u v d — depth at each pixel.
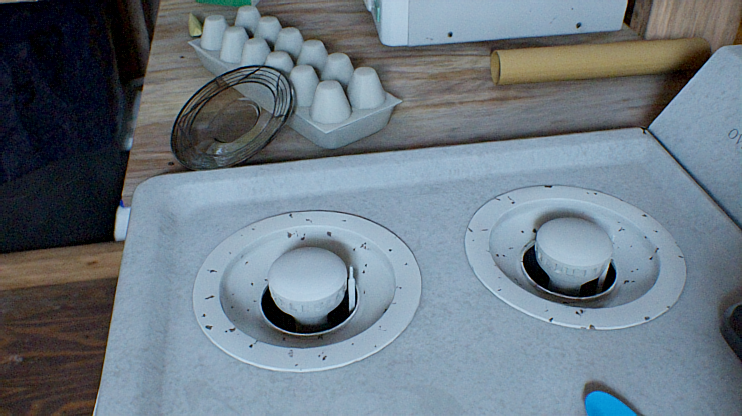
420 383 0.481
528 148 0.696
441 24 0.919
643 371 0.488
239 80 0.781
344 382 0.483
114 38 2.272
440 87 0.867
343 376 0.487
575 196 0.651
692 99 0.698
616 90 0.858
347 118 0.733
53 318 1.765
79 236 1.835
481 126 0.790
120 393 0.457
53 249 1.718
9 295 1.832
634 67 0.864
